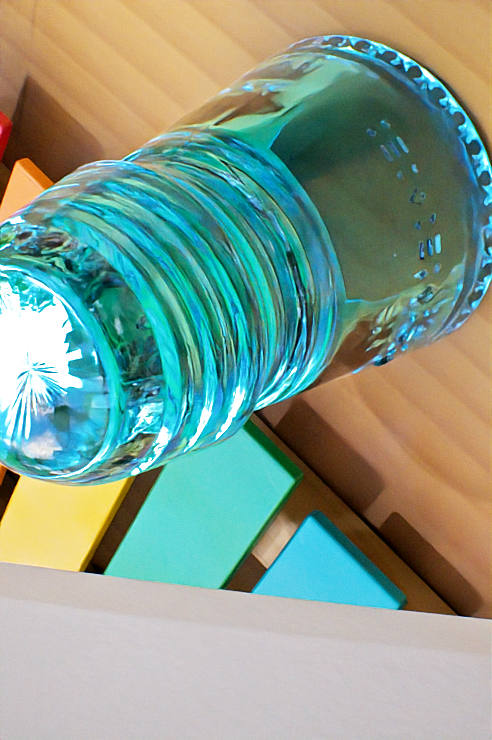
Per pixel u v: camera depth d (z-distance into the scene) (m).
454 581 0.249
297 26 0.221
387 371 0.239
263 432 0.261
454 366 0.229
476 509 0.239
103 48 0.253
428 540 0.249
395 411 0.242
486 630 0.055
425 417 0.238
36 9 0.260
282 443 0.261
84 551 0.287
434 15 0.204
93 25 0.252
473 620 0.056
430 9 0.204
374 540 0.254
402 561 0.253
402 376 0.238
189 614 0.052
